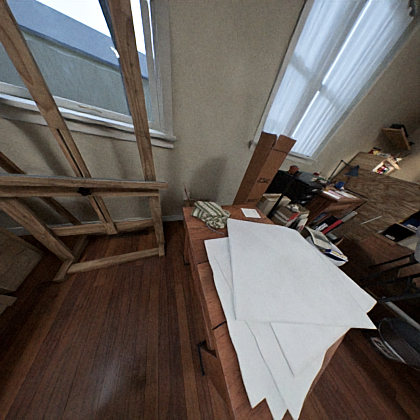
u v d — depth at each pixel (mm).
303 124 1136
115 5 335
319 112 1105
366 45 871
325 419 534
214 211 565
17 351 482
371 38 850
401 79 1172
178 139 791
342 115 1248
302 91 908
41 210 773
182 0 464
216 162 1023
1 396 410
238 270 390
